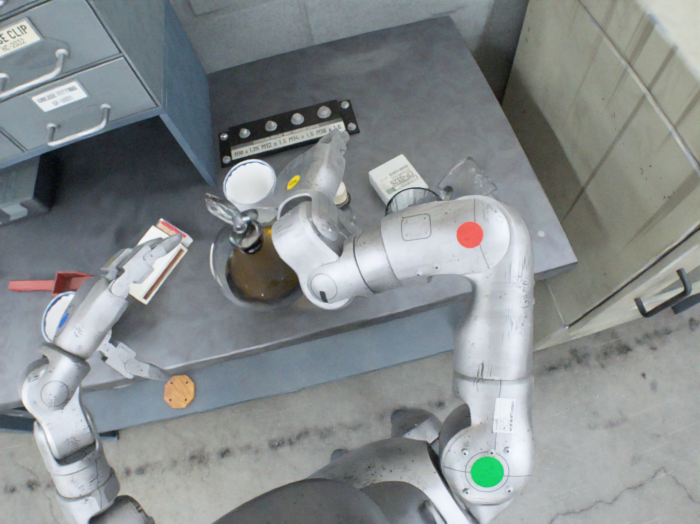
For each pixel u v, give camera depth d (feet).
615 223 2.463
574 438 4.269
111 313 1.337
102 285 1.334
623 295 2.570
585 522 3.917
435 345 4.192
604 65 2.157
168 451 4.632
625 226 2.370
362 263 1.201
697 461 3.986
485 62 3.318
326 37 2.800
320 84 2.644
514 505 4.076
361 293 1.249
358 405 4.658
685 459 4.015
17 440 4.812
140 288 2.098
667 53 1.692
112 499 1.338
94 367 2.037
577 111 2.548
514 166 2.262
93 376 2.018
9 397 2.010
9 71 1.418
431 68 2.611
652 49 1.774
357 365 4.191
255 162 2.078
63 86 1.550
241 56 2.775
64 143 1.670
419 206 1.152
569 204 2.961
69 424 1.256
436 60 2.636
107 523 1.318
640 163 2.099
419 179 2.170
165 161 2.524
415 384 4.688
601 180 2.497
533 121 3.160
